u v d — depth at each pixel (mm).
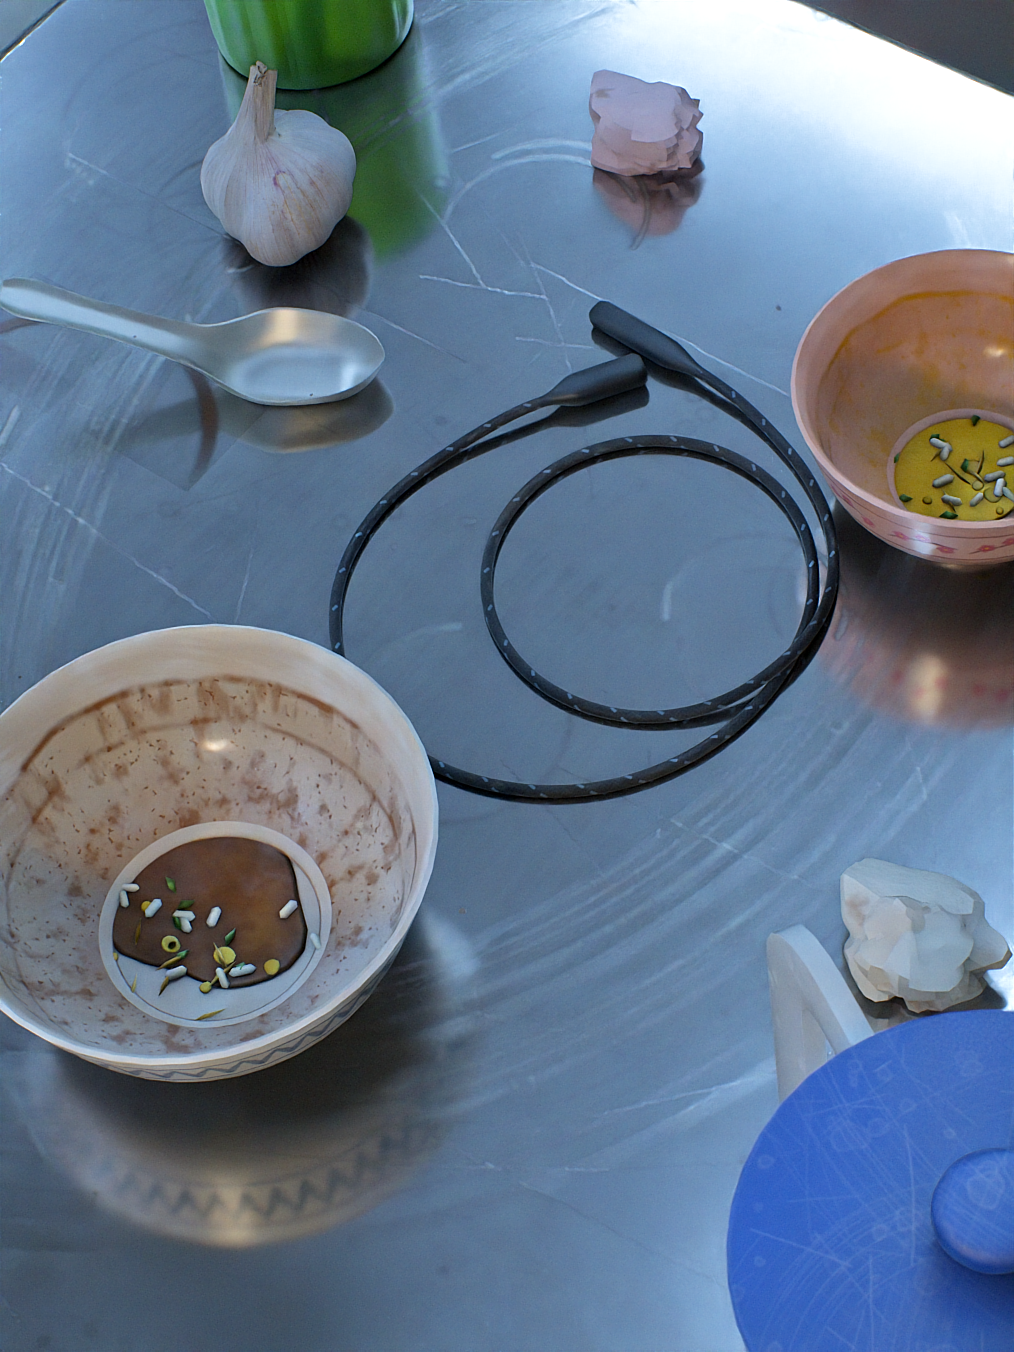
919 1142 674
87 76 1174
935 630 991
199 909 947
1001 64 1801
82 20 1192
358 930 927
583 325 1077
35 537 1047
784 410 1047
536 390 1063
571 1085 911
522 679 995
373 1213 893
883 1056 690
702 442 1038
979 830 947
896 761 964
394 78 1156
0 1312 885
